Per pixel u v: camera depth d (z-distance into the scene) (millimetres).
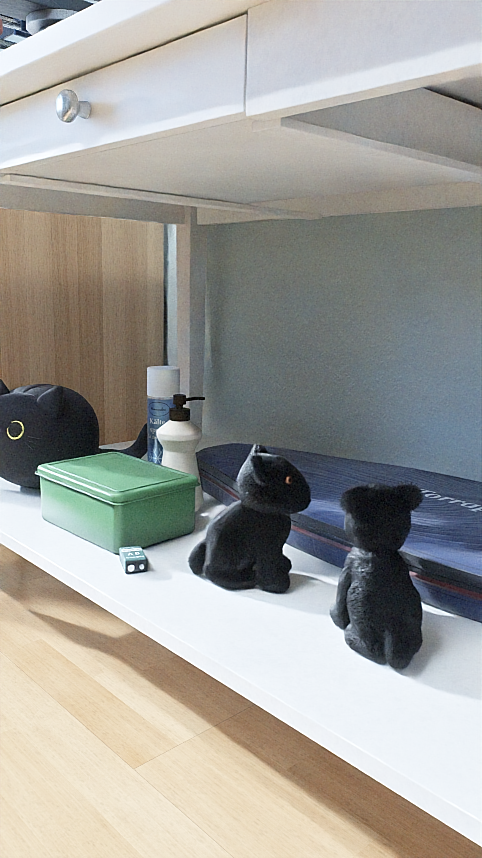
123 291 1648
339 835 702
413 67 426
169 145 670
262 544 777
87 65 664
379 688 602
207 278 1625
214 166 783
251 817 723
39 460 1070
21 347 1497
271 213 1180
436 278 1195
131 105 634
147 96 616
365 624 637
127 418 1712
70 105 662
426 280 1210
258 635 688
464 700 587
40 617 1142
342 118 612
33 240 1478
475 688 605
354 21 453
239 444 1222
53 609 1171
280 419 1506
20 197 1253
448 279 1179
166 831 702
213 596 772
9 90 757
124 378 1688
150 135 627
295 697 586
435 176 819
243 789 763
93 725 867
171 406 1147
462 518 837
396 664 619
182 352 1569
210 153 706
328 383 1397
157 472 969
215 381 1647
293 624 712
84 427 1102
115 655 1031
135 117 632
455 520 831
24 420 1069
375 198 1169
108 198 1373
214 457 1133
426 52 419
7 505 1068
